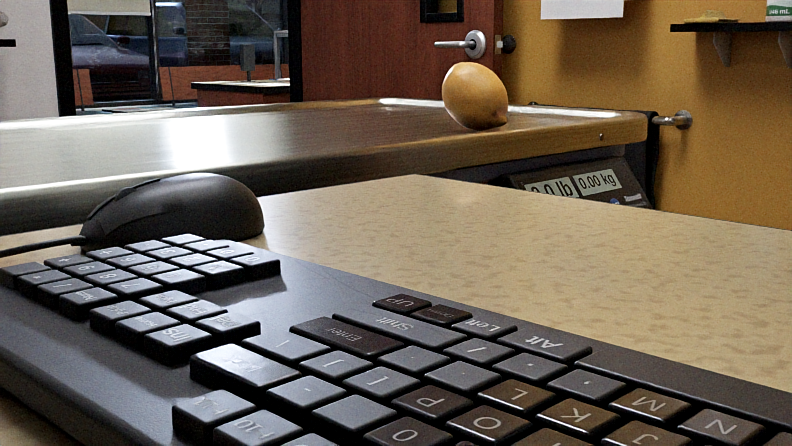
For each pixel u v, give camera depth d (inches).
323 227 21.48
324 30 120.39
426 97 107.99
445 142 35.12
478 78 41.31
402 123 46.36
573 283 16.42
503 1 99.18
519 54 105.18
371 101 60.22
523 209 23.67
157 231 18.63
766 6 79.96
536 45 103.15
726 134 87.73
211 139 39.06
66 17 100.97
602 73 97.16
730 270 17.30
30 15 98.58
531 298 15.47
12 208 23.48
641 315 14.48
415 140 34.40
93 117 46.69
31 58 99.38
